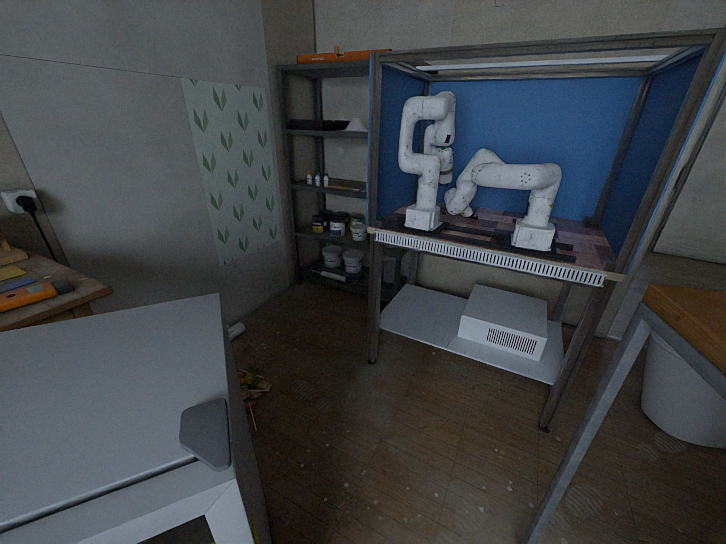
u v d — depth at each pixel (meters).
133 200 1.337
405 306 1.817
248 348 1.804
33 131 1.028
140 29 1.225
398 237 1.281
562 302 1.670
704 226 3.058
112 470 0.351
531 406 1.484
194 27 1.401
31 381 0.463
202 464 0.360
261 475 1.168
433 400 1.502
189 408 0.416
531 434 1.351
